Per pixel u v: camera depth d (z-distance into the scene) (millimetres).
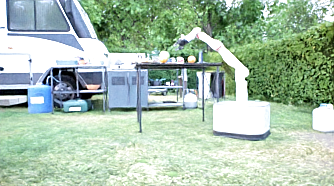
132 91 4172
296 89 4253
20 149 1906
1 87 4580
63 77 4751
